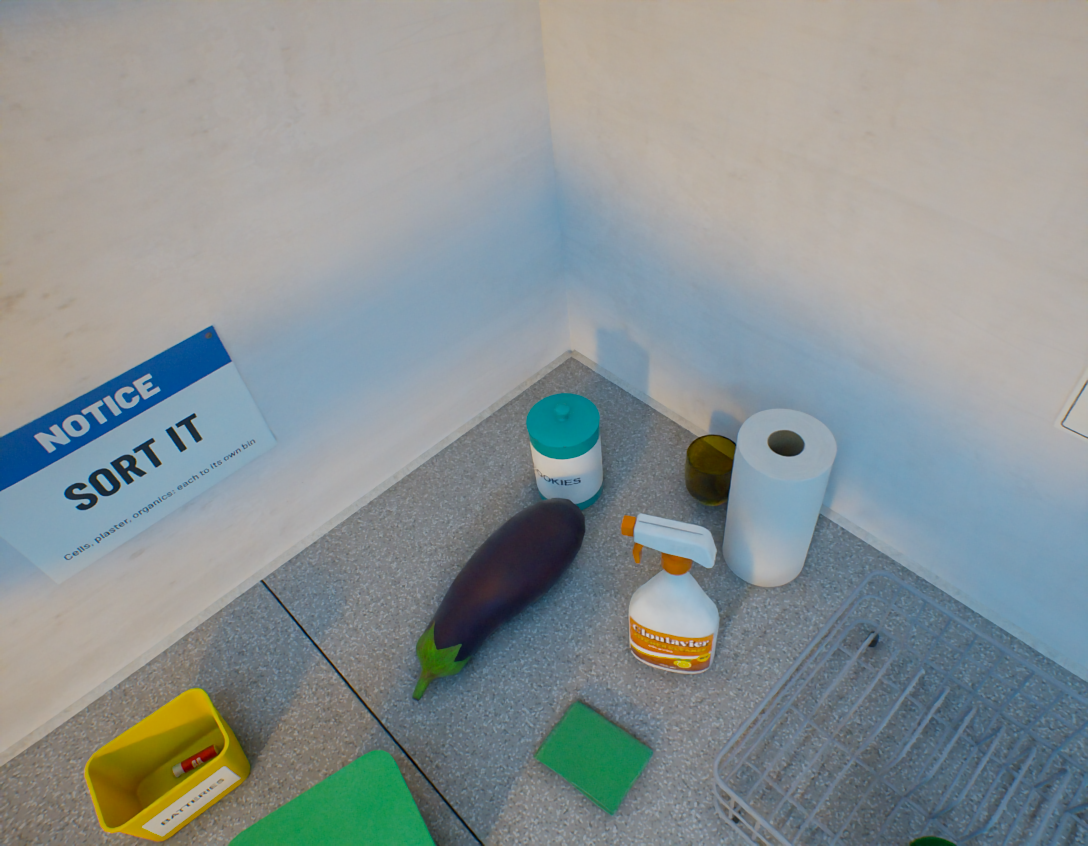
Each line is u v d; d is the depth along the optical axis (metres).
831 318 0.880
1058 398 0.734
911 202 0.728
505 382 1.261
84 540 0.851
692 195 0.927
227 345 0.859
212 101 0.718
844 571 1.019
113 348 0.769
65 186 0.669
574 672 0.947
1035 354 0.725
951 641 0.945
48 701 0.931
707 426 1.183
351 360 1.000
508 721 0.912
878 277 0.803
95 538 0.859
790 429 0.889
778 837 0.699
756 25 0.739
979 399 0.799
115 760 0.849
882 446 0.939
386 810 0.712
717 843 0.811
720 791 0.823
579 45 0.921
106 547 0.875
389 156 0.887
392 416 1.108
